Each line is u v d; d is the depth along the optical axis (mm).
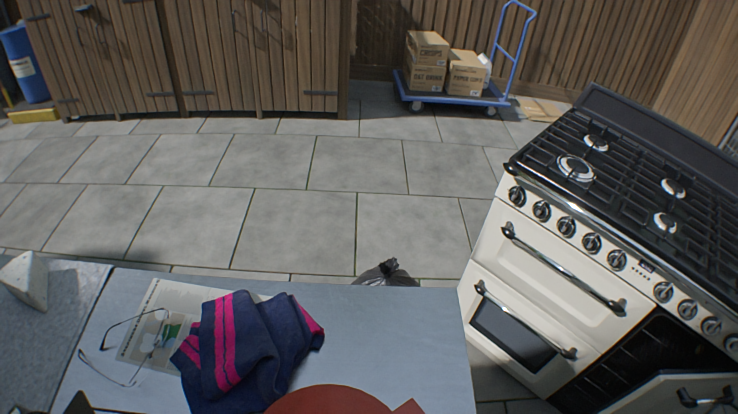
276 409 419
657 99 3215
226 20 2121
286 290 609
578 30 2825
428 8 2798
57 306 529
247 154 2340
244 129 2565
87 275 583
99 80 2348
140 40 2163
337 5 2081
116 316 538
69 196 1960
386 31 2959
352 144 2482
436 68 2651
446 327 575
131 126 2573
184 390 463
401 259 1783
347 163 2320
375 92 3106
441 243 1874
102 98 2460
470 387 501
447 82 2771
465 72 2641
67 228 1768
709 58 2437
